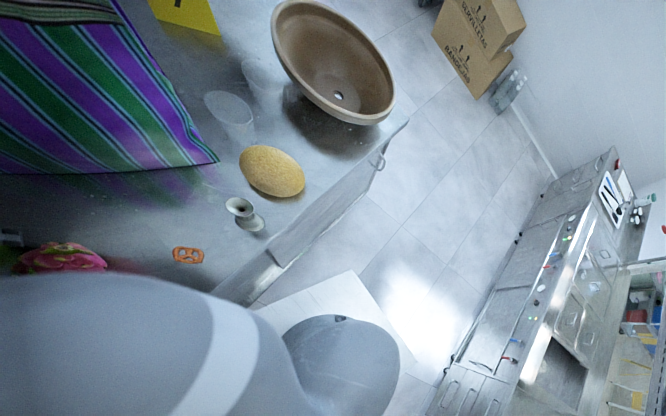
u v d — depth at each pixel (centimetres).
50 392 10.9
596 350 167.7
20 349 10.6
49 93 31.4
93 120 34.8
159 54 50.4
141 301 14.3
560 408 137.4
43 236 41.5
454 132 199.2
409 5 177.8
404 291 166.7
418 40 181.4
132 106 36.5
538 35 194.3
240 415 18.4
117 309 13.3
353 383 31.8
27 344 10.8
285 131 63.2
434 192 184.9
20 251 40.2
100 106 34.2
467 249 202.9
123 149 40.1
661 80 185.5
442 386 162.1
